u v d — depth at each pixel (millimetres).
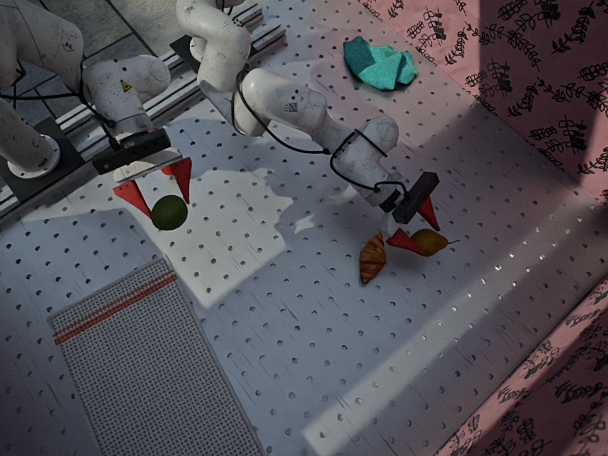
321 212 1109
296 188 1134
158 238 1082
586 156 1067
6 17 609
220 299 1027
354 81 1260
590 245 1079
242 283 1041
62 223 1096
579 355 750
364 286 1039
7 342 990
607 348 686
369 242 1052
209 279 1044
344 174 910
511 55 1055
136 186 805
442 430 926
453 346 989
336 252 1070
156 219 787
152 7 2335
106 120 742
